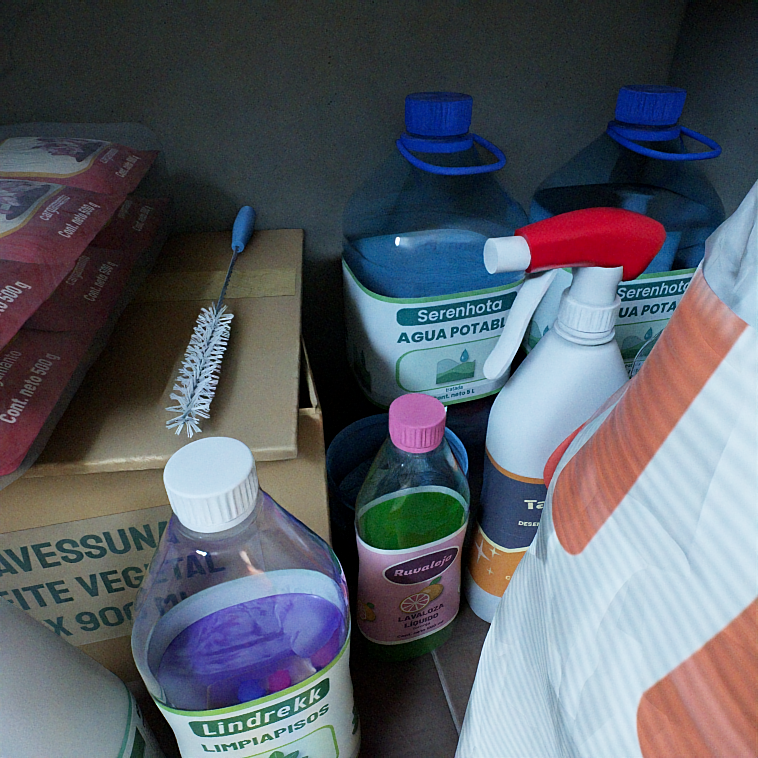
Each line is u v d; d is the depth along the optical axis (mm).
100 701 251
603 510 141
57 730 225
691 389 115
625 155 626
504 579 390
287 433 271
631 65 571
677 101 468
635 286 507
